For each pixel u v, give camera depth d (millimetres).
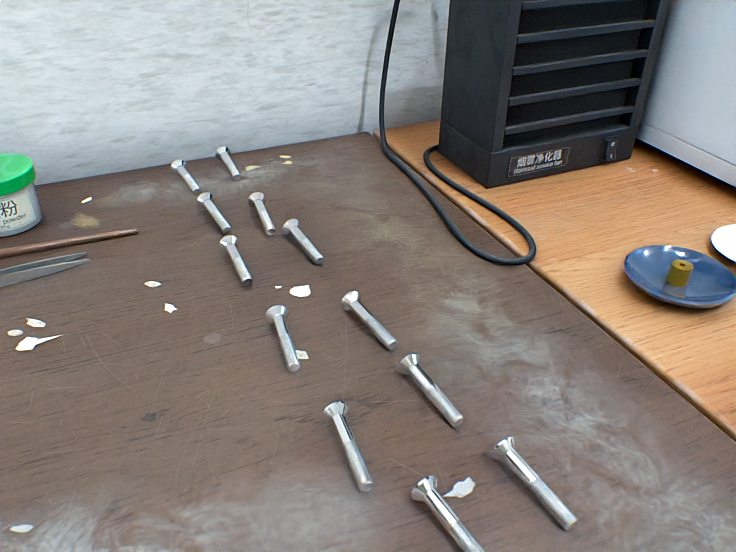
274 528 310
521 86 573
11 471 335
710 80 583
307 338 425
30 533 306
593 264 501
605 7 566
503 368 403
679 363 409
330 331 431
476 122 593
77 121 593
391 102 717
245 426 362
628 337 429
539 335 430
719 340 428
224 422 364
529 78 572
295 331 431
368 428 362
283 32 629
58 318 440
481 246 521
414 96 725
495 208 563
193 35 597
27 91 564
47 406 373
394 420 367
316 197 587
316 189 600
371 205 575
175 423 364
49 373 395
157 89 608
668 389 390
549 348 419
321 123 695
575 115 605
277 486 330
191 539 305
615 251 517
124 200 578
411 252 512
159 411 371
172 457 344
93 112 595
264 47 629
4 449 347
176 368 400
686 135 619
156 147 635
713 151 596
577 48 577
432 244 522
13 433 356
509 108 580
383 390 386
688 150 620
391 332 431
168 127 630
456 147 634
